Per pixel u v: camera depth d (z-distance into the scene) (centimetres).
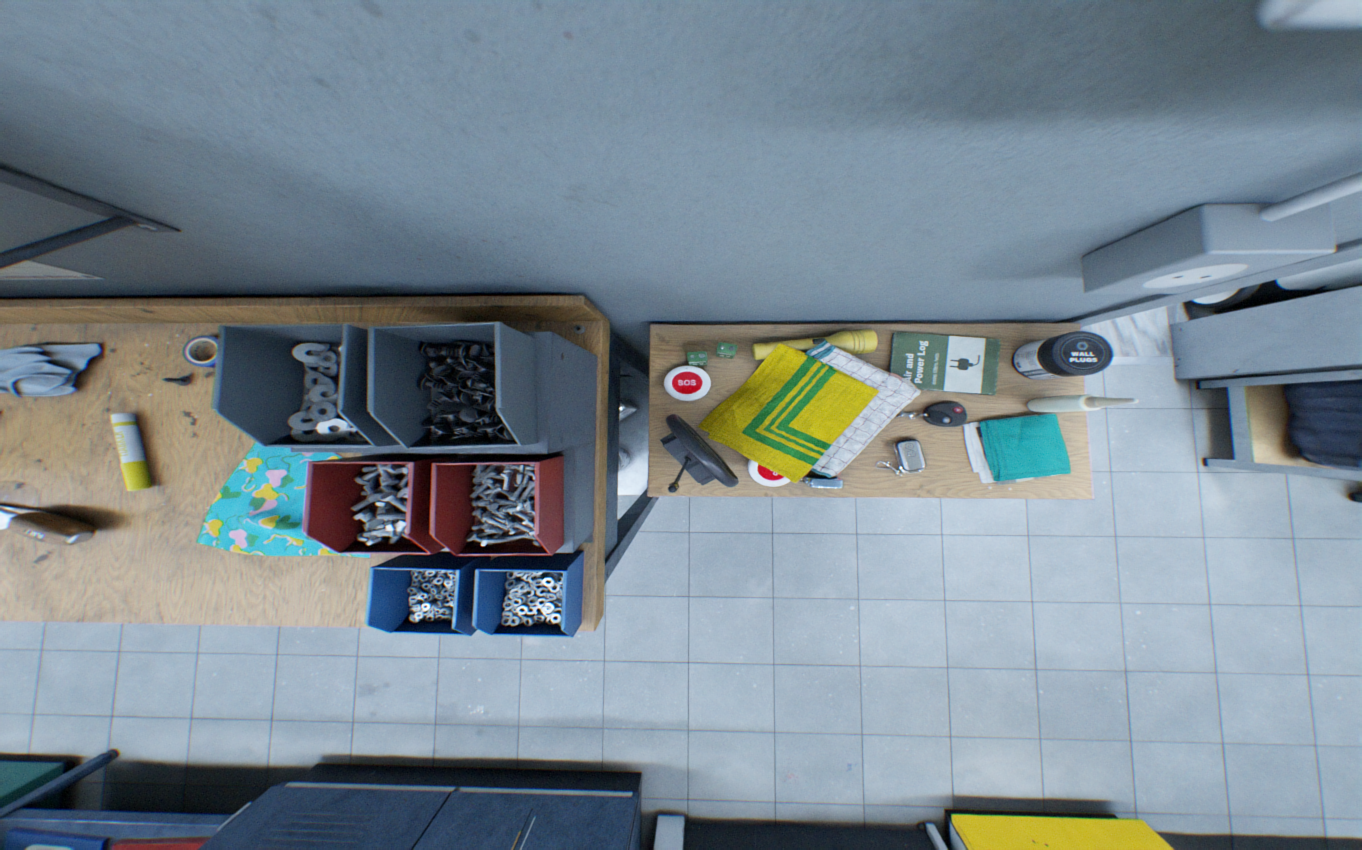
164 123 18.5
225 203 25.5
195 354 48.2
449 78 16.0
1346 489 127.1
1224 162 21.2
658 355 53.6
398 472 38.7
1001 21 13.7
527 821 106.6
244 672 132.5
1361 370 97.7
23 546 47.9
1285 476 128.0
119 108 17.6
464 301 41.4
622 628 130.1
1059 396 47.8
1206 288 39.8
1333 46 14.6
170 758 131.0
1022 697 125.1
